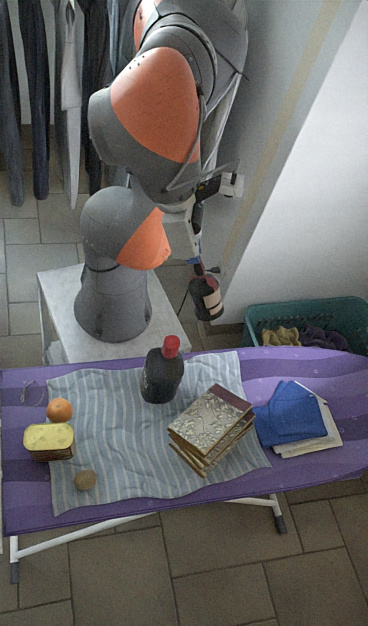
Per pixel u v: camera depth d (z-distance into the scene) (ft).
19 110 5.933
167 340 3.410
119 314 4.556
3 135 5.057
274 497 6.301
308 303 7.111
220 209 6.678
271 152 5.187
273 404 4.074
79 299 4.778
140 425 3.837
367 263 6.718
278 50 4.917
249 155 5.698
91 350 4.712
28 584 5.482
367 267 6.803
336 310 7.400
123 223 3.724
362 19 3.858
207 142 5.982
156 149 2.245
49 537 5.758
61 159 6.456
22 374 3.937
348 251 6.397
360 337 7.654
